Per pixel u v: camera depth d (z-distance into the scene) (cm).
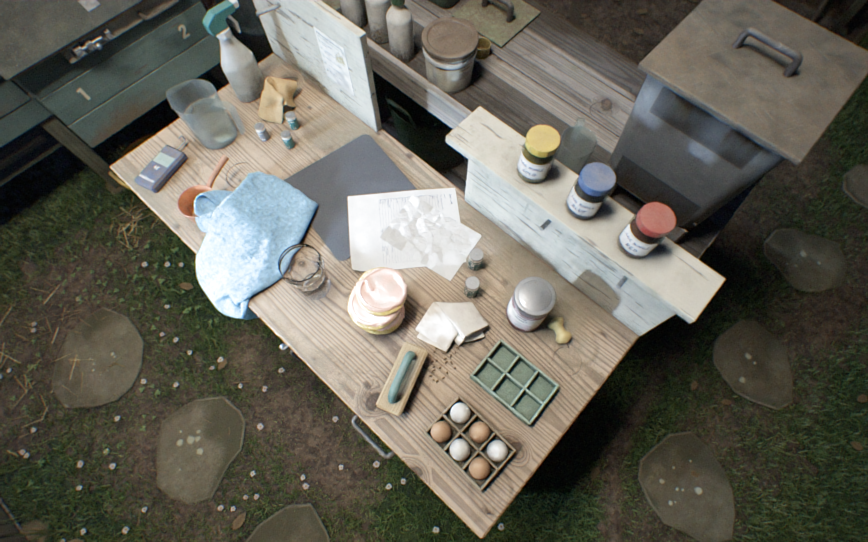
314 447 173.5
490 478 89.7
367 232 112.2
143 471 170.1
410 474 172.9
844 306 198.1
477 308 105.9
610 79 132.3
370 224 113.0
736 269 205.3
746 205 216.5
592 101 129.2
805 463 175.7
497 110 127.5
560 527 165.7
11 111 162.7
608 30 258.4
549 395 95.9
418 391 98.7
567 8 264.6
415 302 106.2
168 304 195.4
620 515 166.7
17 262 201.6
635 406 181.5
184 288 196.4
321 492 168.6
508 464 93.5
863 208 217.6
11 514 161.0
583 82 131.7
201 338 189.7
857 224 214.5
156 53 151.3
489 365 100.6
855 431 181.0
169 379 183.5
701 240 113.2
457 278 108.6
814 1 269.5
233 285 104.4
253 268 105.2
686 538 164.6
